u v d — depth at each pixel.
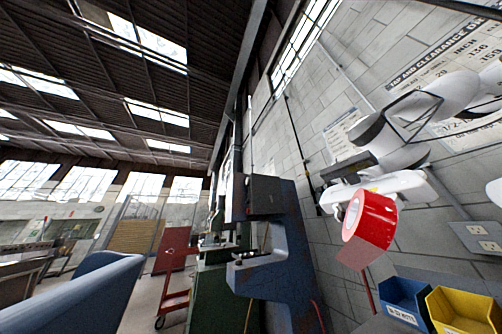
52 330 0.420
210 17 3.854
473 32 0.553
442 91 0.329
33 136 7.939
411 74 0.711
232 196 0.938
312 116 1.373
